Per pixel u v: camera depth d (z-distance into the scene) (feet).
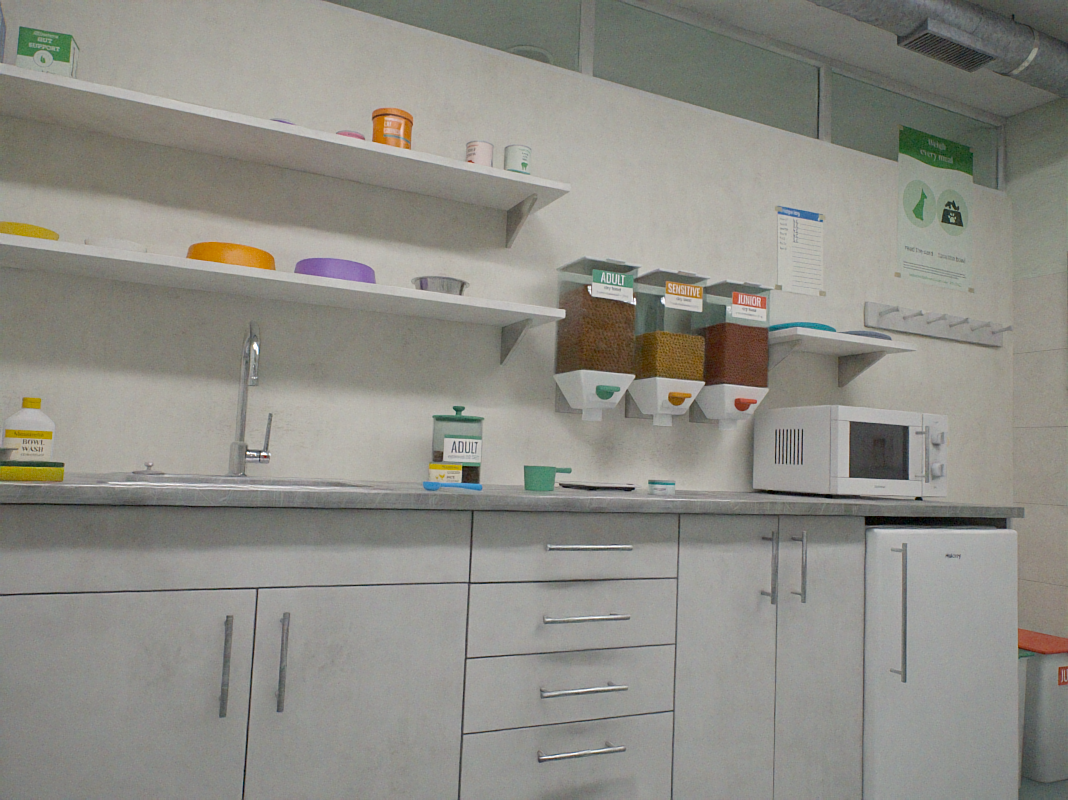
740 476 8.568
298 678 4.686
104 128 5.996
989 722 7.041
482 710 5.164
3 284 5.781
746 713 6.070
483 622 5.199
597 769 5.500
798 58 9.422
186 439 6.248
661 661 5.768
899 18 7.612
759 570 6.196
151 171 6.242
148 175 6.231
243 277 5.799
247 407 6.455
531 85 7.728
